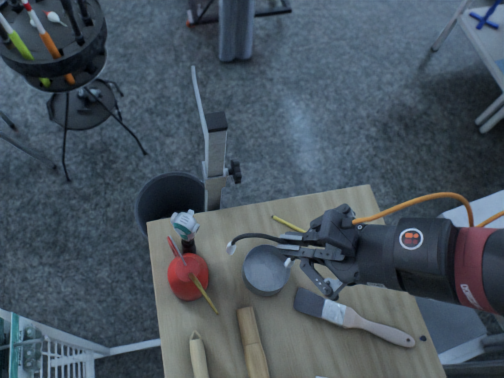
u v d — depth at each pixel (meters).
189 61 2.210
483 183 1.884
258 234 0.604
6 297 1.637
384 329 0.788
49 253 1.721
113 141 1.976
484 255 0.409
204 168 0.806
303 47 2.261
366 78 2.163
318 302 0.811
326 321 0.808
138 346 1.532
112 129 2.007
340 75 2.172
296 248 0.582
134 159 1.931
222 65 2.198
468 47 2.268
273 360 0.775
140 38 2.285
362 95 2.112
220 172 0.790
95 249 1.730
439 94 2.118
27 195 1.842
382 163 1.929
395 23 2.349
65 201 1.830
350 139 1.989
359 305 0.822
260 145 1.970
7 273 1.681
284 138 1.989
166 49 2.248
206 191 0.887
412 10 2.399
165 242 0.879
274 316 0.811
